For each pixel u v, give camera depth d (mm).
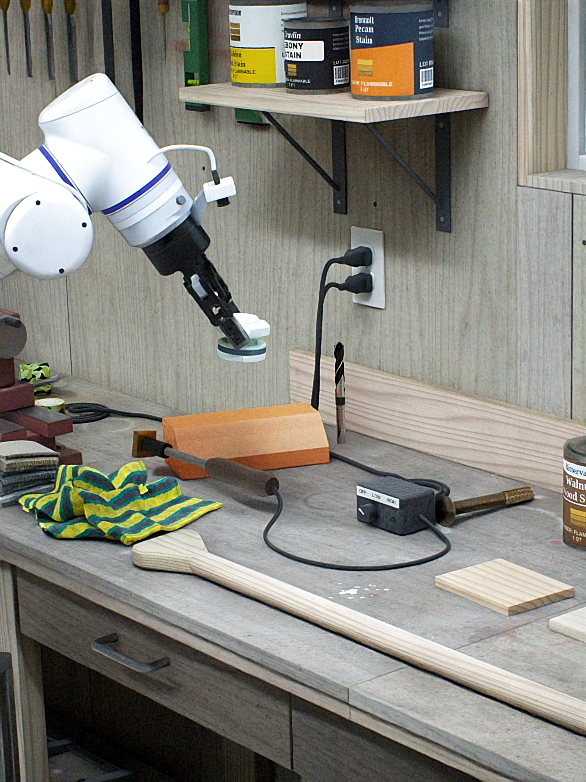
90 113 2344
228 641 2241
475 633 2219
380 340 2954
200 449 2808
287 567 2444
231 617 2288
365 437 2982
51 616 2642
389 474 2762
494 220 2723
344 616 2208
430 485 2732
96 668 2576
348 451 2915
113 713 3746
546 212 2644
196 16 3098
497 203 2712
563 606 2290
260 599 2320
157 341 3406
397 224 2878
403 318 2905
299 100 2659
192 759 3562
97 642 2493
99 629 2552
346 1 2875
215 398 3305
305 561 2453
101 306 3522
